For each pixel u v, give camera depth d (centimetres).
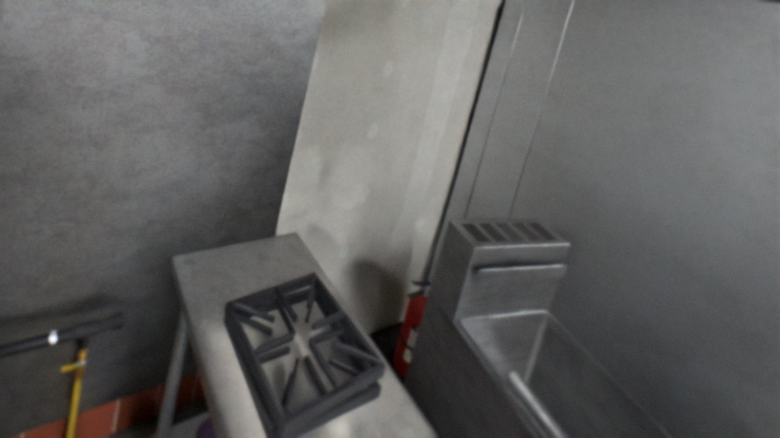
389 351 207.2
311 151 169.1
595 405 116.7
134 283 143.0
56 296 130.8
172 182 141.6
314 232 179.9
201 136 143.2
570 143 169.3
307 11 153.1
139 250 141.2
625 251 149.7
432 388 126.9
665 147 143.5
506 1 200.7
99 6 118.6
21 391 132.0
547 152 176.5
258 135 154.5
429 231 220.9
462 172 210.6
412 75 188.3
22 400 132.8
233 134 149.2
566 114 171.8
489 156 198.9
